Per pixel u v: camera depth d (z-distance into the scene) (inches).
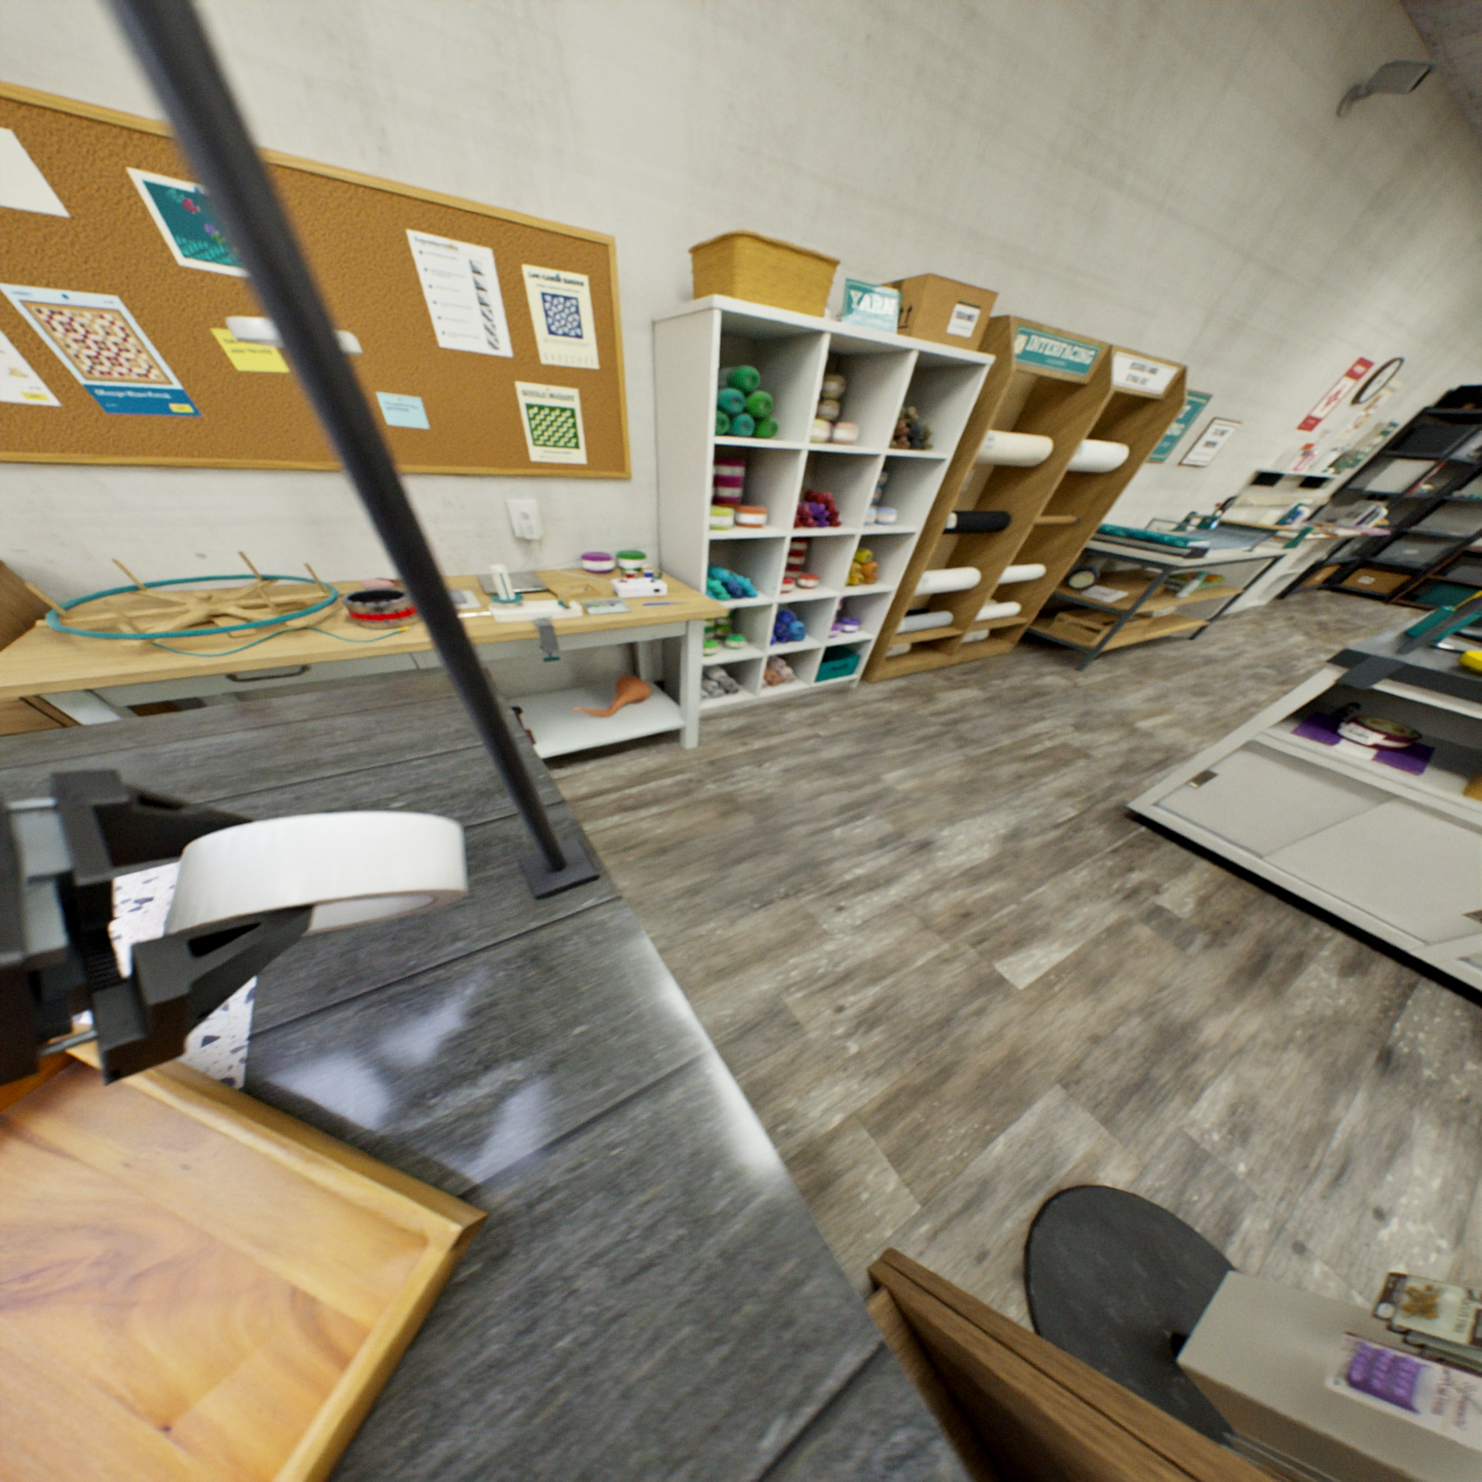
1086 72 49.34
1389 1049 43.17
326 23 30.06
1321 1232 32.39
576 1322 8.99
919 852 59.98
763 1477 7.79
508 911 16.28
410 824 8.72
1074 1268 29.62
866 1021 42.09
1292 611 179.55
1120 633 116.25
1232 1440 19.66
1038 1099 37.91
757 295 42.10
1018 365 62.15
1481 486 185.16
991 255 58.57
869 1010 42.92
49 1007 5.65
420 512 51.68
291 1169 9.22
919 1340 25.27
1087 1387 15.16
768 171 44.13
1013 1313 28.40
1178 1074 40.18
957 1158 34.41
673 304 48.21
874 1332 9.13
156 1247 9.15
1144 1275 29.47
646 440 56.52
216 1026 12.71
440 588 8.23
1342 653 44.30
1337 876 51.58
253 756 22.25
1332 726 51.68
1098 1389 14.91
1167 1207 32.93
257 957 6.57
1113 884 57.69
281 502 45.97
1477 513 187.99
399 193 35.57
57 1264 8.90
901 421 57.98
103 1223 9.37
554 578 58.94
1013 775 75.71
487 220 38.48
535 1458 7.79
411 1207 8.90
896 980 45.49
